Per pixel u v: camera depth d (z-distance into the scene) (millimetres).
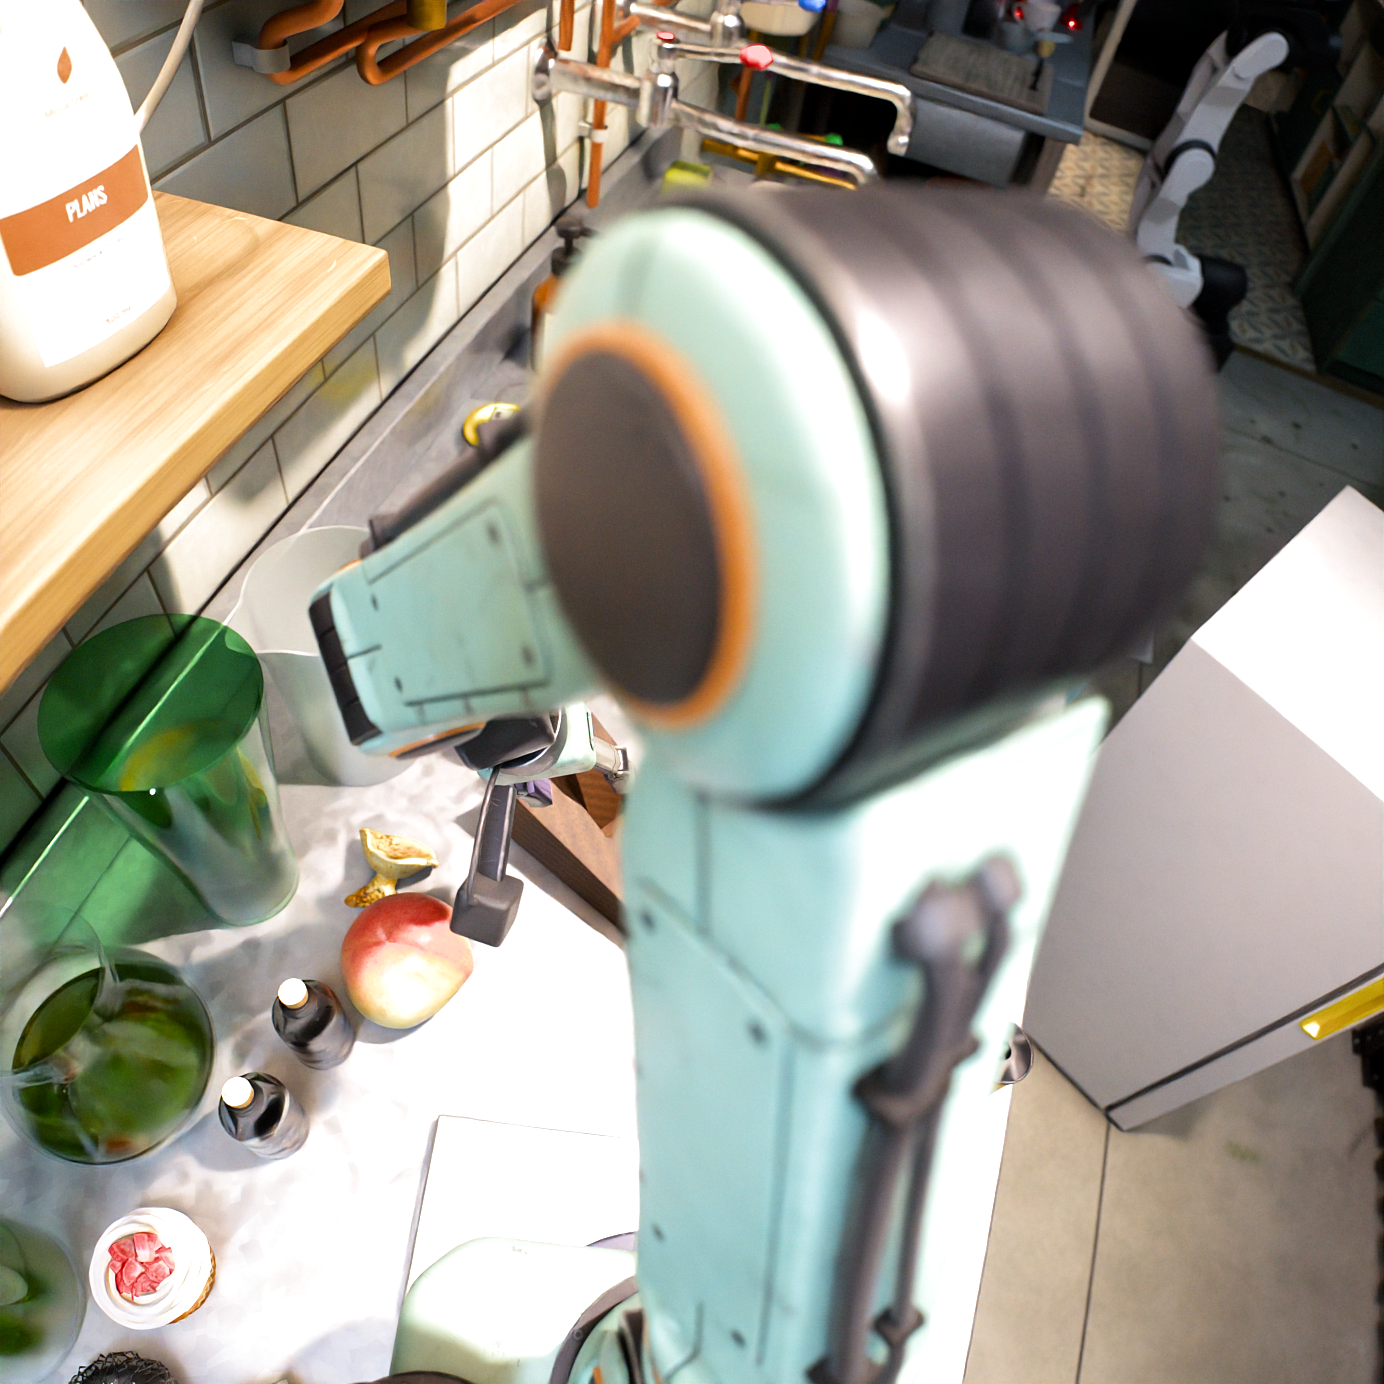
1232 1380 1327
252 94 538
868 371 76
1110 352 91
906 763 97
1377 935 996
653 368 86
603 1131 597
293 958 627
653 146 1242
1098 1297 1382
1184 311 100
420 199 780
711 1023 141
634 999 167
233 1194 538
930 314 80
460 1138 567
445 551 188
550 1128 581
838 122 2853
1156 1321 1369
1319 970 1079
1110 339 92
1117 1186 1487
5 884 551
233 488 680
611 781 530
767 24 1342
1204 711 1041
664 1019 156
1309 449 2851
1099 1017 1436
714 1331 185
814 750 91
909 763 99
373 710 272
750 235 82
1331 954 1056
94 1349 473
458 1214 542
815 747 91
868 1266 140
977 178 1977
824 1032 118
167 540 626
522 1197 554
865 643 83
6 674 290
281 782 700
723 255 81
